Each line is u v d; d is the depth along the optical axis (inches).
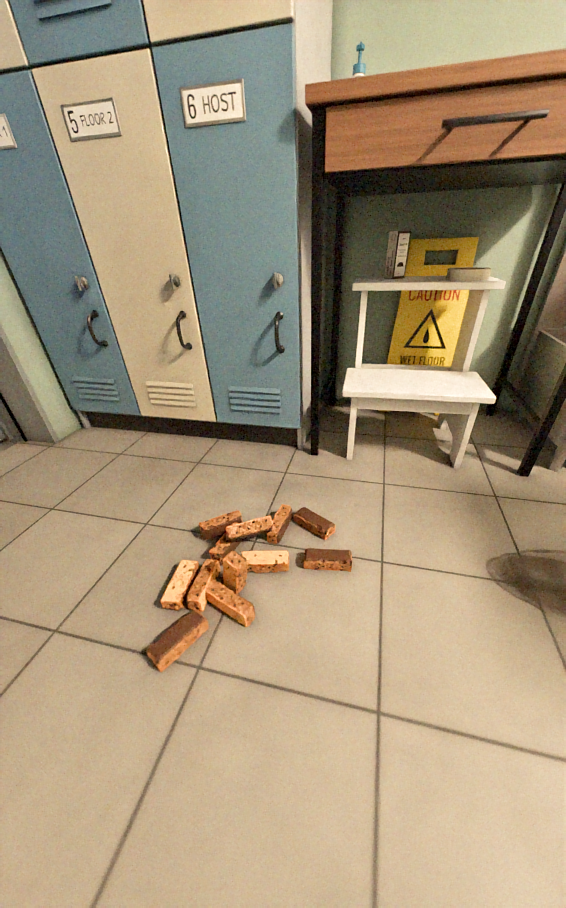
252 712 20.26
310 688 21.25
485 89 23.09
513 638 23.49
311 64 29.30
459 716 19.78
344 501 36.35
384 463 42.25
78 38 27.07
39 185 33.92
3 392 45.69
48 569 29.83
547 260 40.41
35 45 27.92
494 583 27.24
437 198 41.03
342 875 14.96
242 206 30.95
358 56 34.14
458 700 20.46
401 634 23.97
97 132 30.22
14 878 15.18
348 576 28.24
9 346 41.50
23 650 23.84
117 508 36.53
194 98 27.42
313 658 22.78
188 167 30.22
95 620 25.60
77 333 42.72
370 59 35.96
